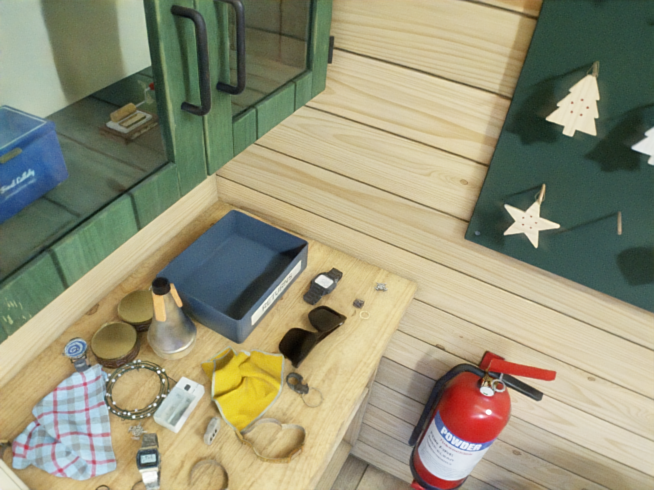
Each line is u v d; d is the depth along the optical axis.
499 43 0.658
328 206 0.999
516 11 0.623
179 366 0.810
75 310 0.853
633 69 0.580
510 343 0.975
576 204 0.725
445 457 1.029
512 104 0.686
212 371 0.787
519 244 0.816
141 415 0.722
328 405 0.780
